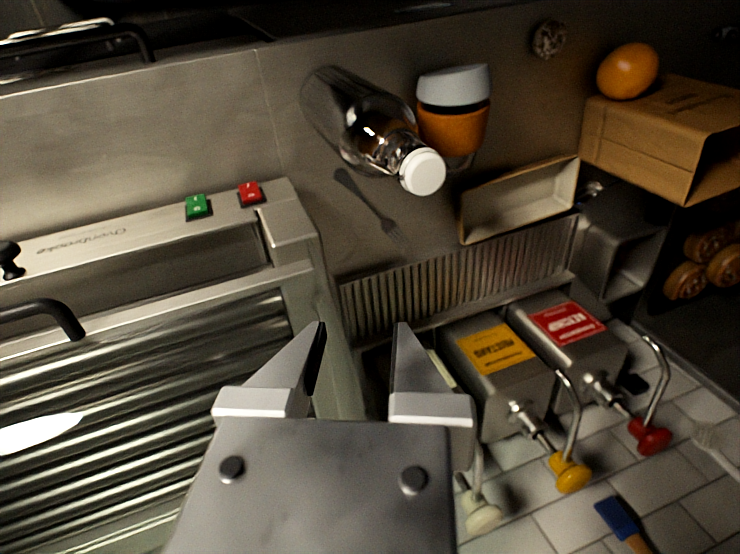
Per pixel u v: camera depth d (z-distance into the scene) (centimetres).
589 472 59.7
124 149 47.2
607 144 63.1
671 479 74.2
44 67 64.5
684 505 70.9
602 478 76.0
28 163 44.8
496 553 68.2
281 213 45.8
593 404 87.4
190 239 46.2
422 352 15.7
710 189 57.5
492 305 78.1
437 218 67.2
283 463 11.0
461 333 76.2
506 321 82.9
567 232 77.3
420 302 75.8
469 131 50.8
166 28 90.2
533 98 61.0
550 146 66.8
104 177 48.1
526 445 81.9
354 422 11.9
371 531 9.5
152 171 49.4
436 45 52.4
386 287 71.1
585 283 84.6
